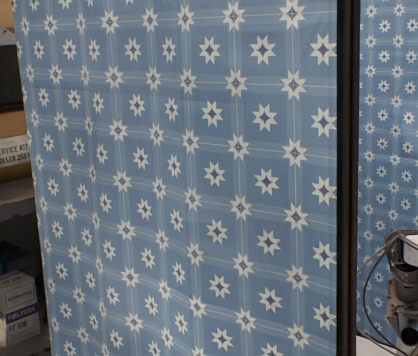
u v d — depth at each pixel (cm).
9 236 186.3
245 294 76.4
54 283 107.6
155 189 84.7
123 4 81.5
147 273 90.2
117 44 83.6
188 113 75.8
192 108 75.2
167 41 77.0
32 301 152.7
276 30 65.6
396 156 157.3
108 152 88.7
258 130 69.7
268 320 75.2
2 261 162.9
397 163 157.5
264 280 74.1
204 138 74.9
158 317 90.1
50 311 111.2
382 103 157.2
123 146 87.1
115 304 94.8
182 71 75.3
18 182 154.4
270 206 71.2
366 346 169.0
